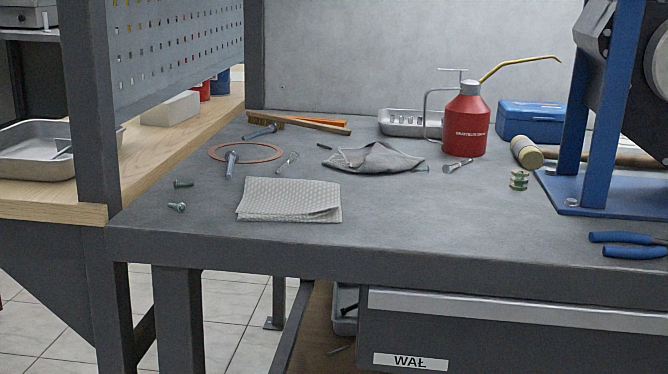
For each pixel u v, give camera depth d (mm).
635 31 707
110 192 764
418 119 1195
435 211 777
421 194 834
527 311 663
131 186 827
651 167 978
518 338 713
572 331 702
